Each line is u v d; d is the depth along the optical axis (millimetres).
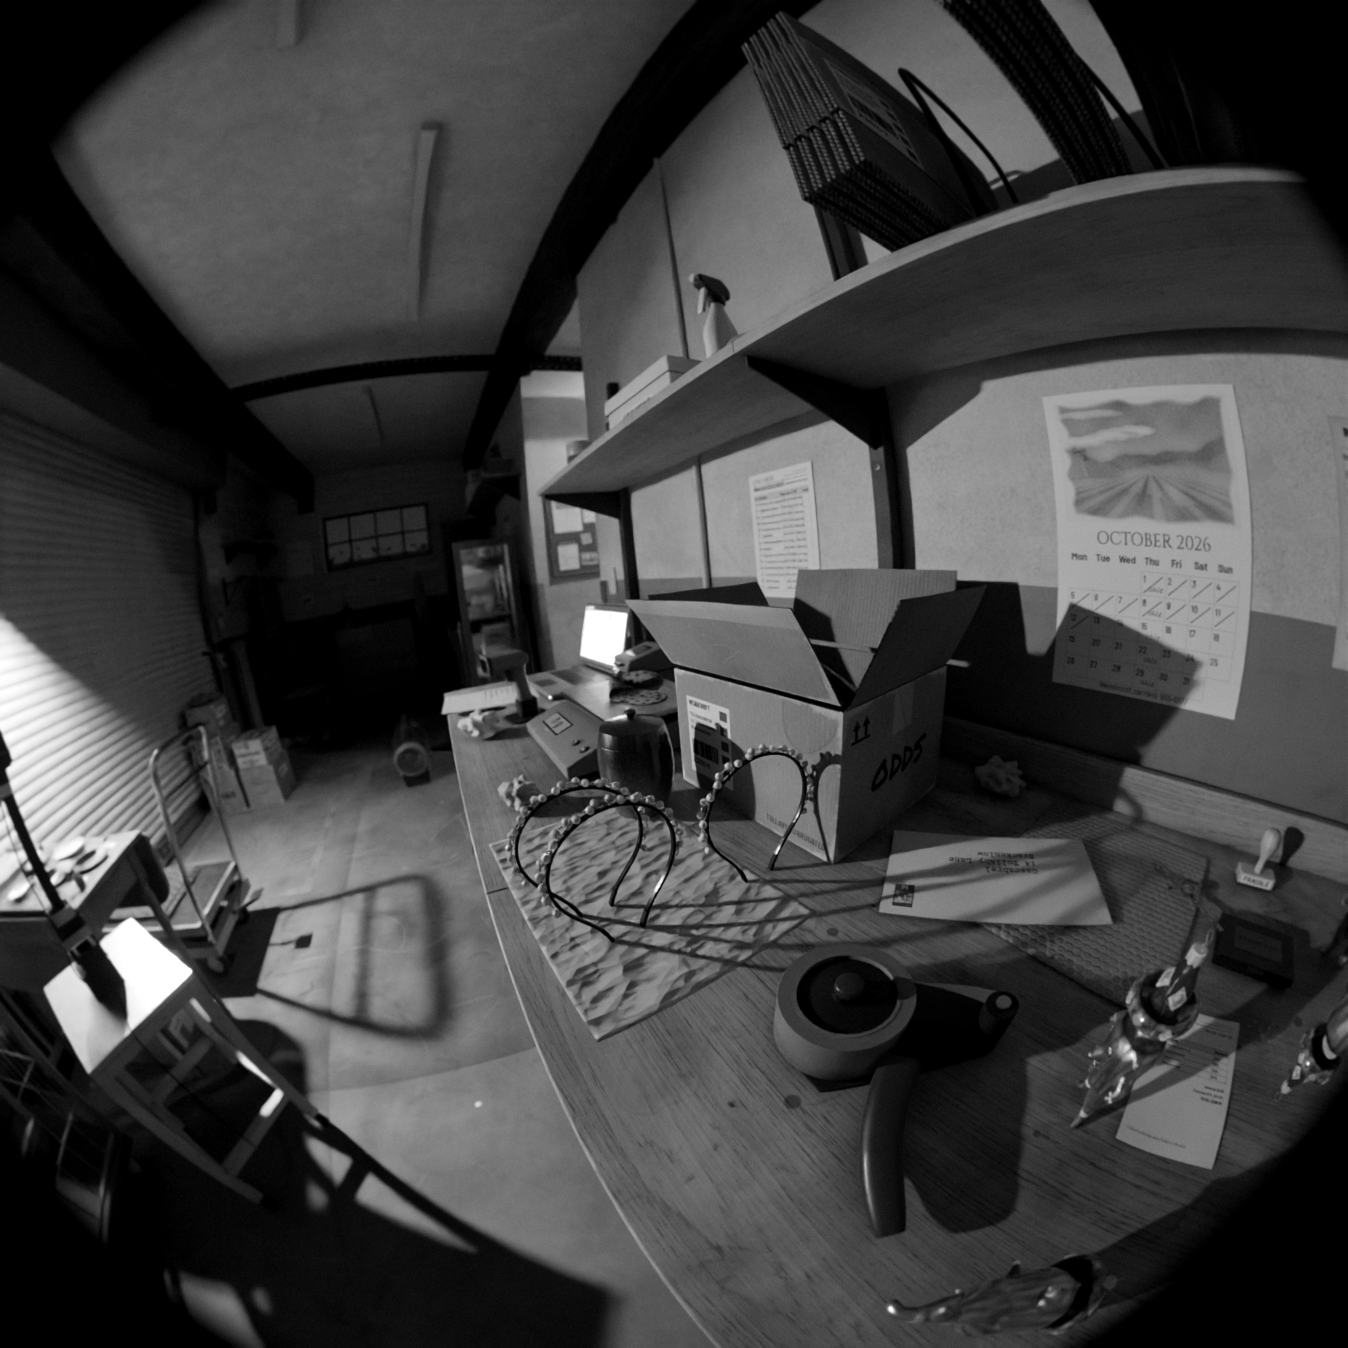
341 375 1951
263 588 3705
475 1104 756
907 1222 96
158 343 924
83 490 979
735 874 489
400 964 1247
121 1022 233
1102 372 332
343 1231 269
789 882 461
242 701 3283
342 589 4960
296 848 1915
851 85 155
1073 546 453
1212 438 222
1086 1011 187
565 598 3281
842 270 598
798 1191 141
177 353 1128
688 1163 173
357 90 393
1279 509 160
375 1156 521
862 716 457
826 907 411
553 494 1512
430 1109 712
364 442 3936
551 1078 245
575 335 2748
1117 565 398
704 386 647
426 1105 722
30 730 619
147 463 1498
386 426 3692
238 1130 403
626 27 410
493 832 613
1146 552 355
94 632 1179
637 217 1152
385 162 793
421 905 1588
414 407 3438
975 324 365
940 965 300
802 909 415
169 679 1981
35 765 620
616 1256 370
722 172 763
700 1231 121
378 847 2003
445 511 5459
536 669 3468
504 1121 717
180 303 899
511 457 3383
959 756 658
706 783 689
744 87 544
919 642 443
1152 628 365
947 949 315
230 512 3229
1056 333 325
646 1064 259
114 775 1214
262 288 1179
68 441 756
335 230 1056
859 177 191
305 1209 280
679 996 326
